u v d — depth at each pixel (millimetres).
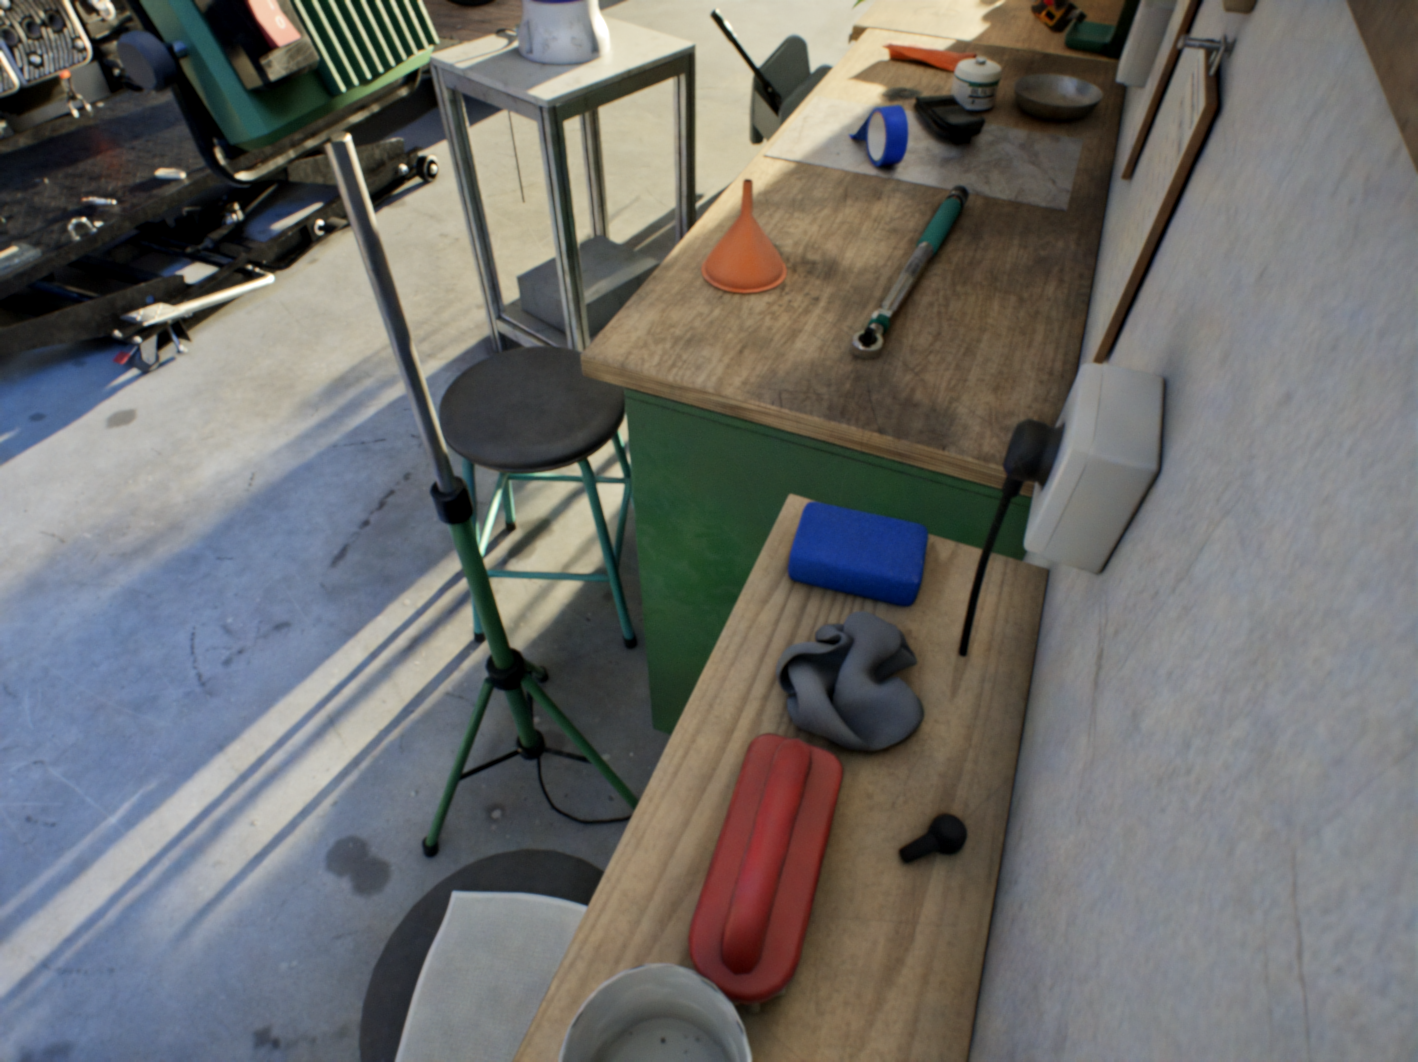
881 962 453
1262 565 252
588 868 924
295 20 525
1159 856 261
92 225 2053
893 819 509
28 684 1592
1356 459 214
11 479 1974
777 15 4497
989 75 1290
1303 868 181
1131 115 1166
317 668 1625
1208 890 222
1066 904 341
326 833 1402
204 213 2633
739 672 580
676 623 1165
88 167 2274
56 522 1881
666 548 1049
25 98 2029
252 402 2183
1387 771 163
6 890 1332
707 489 940
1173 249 549
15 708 1556
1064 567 587
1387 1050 140
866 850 495
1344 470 219
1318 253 286
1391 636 175
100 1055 1179
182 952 1273
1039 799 445
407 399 2199
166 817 1417
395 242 2766
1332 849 173
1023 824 465
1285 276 312
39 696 1574
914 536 623
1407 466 189
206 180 2255
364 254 700
